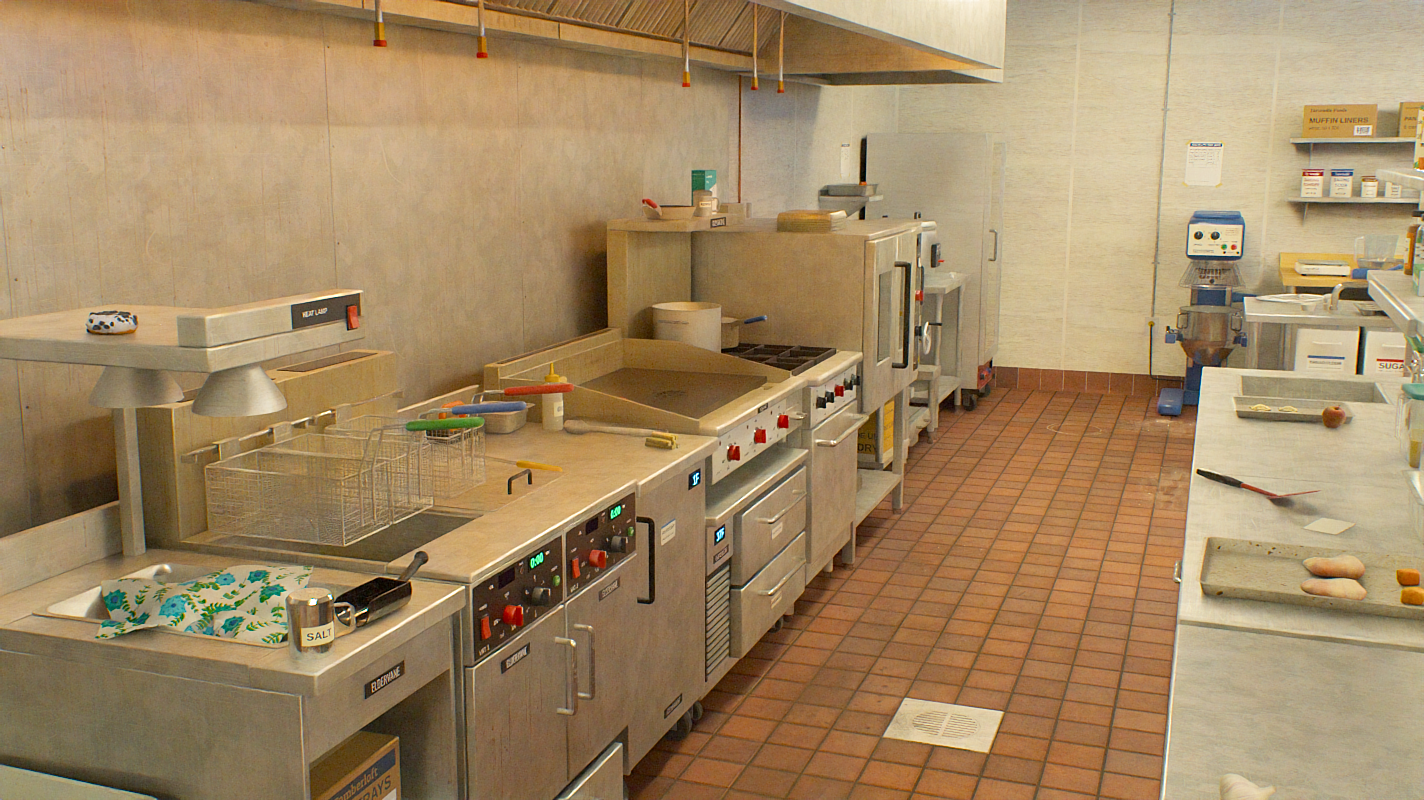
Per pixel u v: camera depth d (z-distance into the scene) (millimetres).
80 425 2862
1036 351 9648
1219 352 8626
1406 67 8594
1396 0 8553
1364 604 2439
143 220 2991
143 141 2977
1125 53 9126
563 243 4900
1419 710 2040
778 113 7175
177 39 3055
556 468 3440
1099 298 9442
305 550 3126
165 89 3029
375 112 3772
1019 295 9623
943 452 7739
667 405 4260
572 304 5000
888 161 8755
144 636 2330
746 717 4190
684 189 5974
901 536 6099
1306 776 1827
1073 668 4588
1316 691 2105
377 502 2833
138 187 2971
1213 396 4502
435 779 2668
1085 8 9164
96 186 2863
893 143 8725
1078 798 3689
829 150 8149
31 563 2595
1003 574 5573
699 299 5611
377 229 3814
